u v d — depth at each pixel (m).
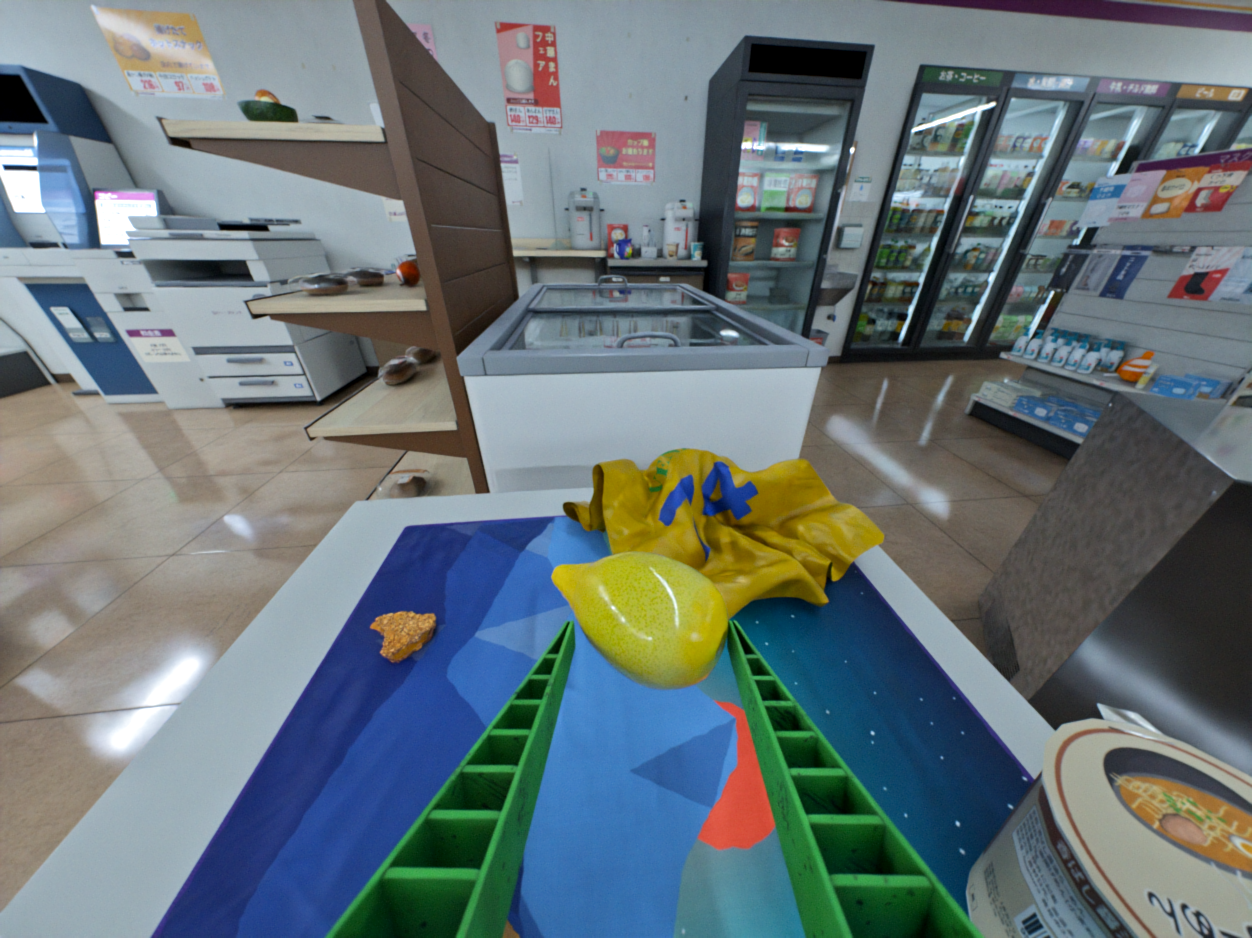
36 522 1.602
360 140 0.611
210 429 2.375
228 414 2.574
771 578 0.313
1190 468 0.663
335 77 2.416
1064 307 2.361
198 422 2.461
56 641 1.140
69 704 0.989
